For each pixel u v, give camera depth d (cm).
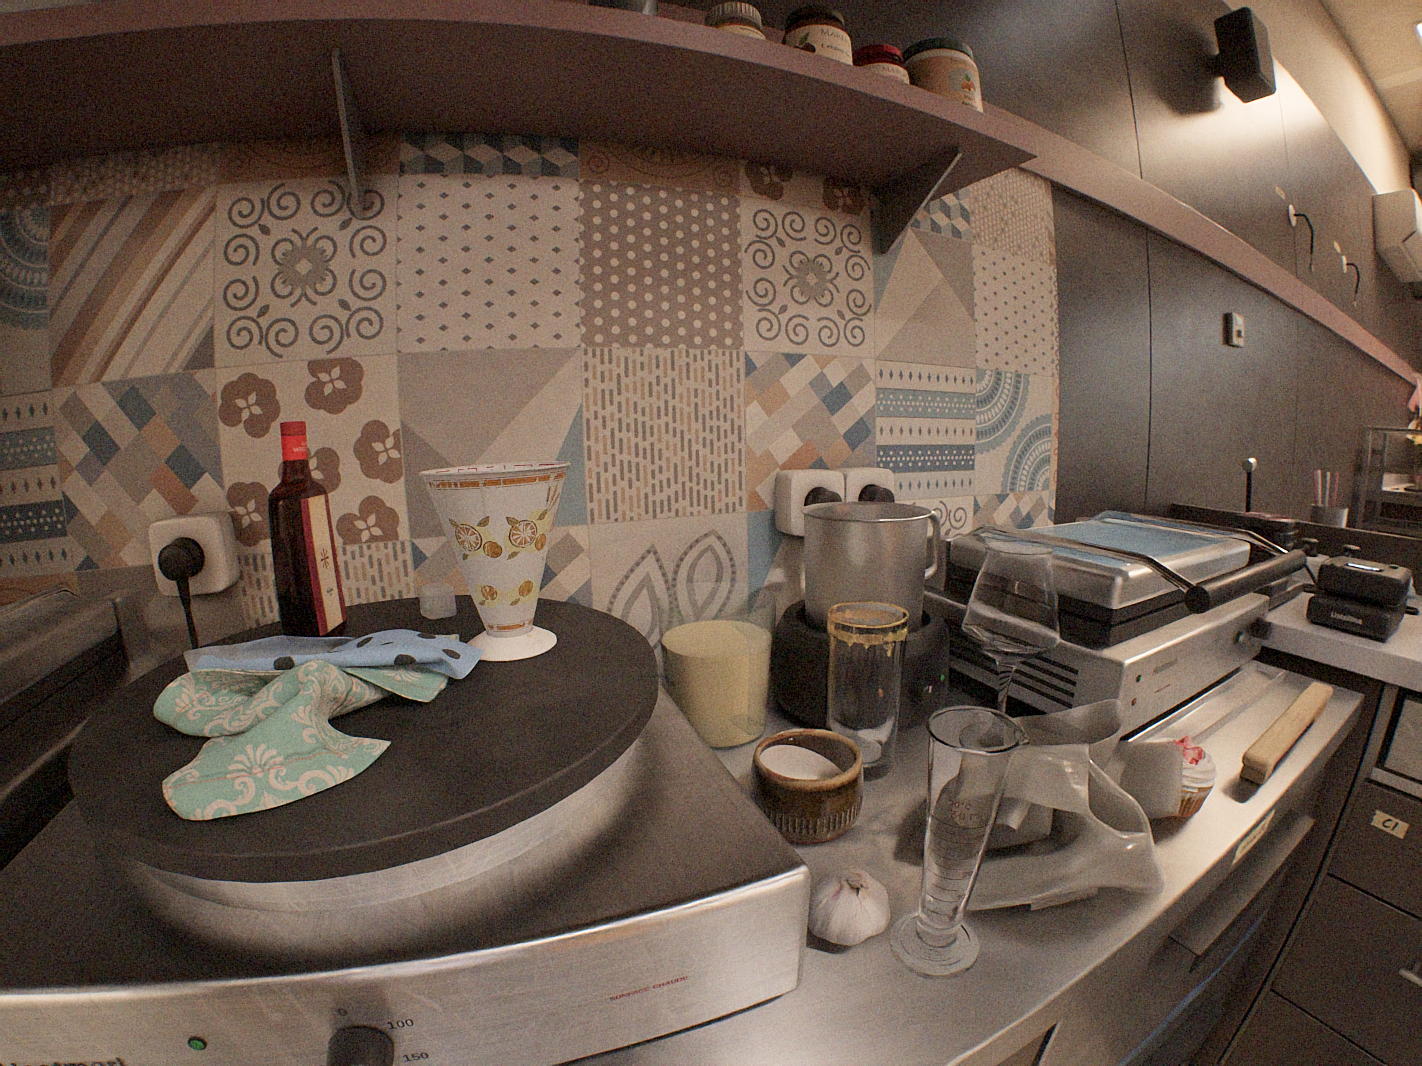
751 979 24.9
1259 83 99.4
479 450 61.0
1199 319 112.1
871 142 60.0
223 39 30.5
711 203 65.6
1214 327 115.7
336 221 51.1
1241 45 97.3
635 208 62.5
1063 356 93.5
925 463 83.4
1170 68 99.1
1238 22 95.8
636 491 68.3
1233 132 113.4
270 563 54.3
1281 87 126.5
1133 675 46.3
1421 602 63.4
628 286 63.9
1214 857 32.2
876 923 30.0
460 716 31.0
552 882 24.1
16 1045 12.3
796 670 58.9
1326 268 151.1
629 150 60.9
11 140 31.8
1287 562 49.8
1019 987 25.9
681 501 70.5
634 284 64.1
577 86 47.6
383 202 52.5
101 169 39.8
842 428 77.2
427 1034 19.1
